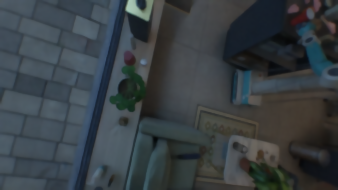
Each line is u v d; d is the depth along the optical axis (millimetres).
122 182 942
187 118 1576
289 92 2035
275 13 1035
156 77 1488
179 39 1573
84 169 862
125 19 975
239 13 1817
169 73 1530
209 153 1638
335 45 1038
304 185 2074
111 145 929
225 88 1728
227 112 1727
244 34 1353
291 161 2011
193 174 1121
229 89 1744
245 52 1459
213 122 1663
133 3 701
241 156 1263
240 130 1770
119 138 944
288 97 2027
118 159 939
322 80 671
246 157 1278
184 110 1568
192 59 1612
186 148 1109
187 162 1104
